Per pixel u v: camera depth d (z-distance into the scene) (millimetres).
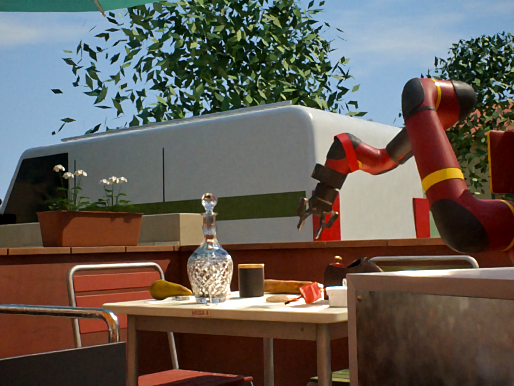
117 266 2870
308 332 1878
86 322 2691
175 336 3843
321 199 2489
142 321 2218
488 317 796
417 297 899
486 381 796
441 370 859
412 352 905
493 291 790
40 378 1046
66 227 3444
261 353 3545
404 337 919
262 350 3542
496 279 787
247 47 9585
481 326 804
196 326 2095
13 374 1015
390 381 942
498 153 1989
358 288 1008
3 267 3132
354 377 1012
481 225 1942
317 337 1853
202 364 3769
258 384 3545
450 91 2166
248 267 2388
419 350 894
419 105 2098
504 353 775
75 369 1091
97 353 1123
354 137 2487
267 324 1953
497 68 14647
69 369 1083
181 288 2318
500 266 2864
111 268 2849
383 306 958
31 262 3235
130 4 3606
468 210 1949
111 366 1141
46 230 3473
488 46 14693
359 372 1002
